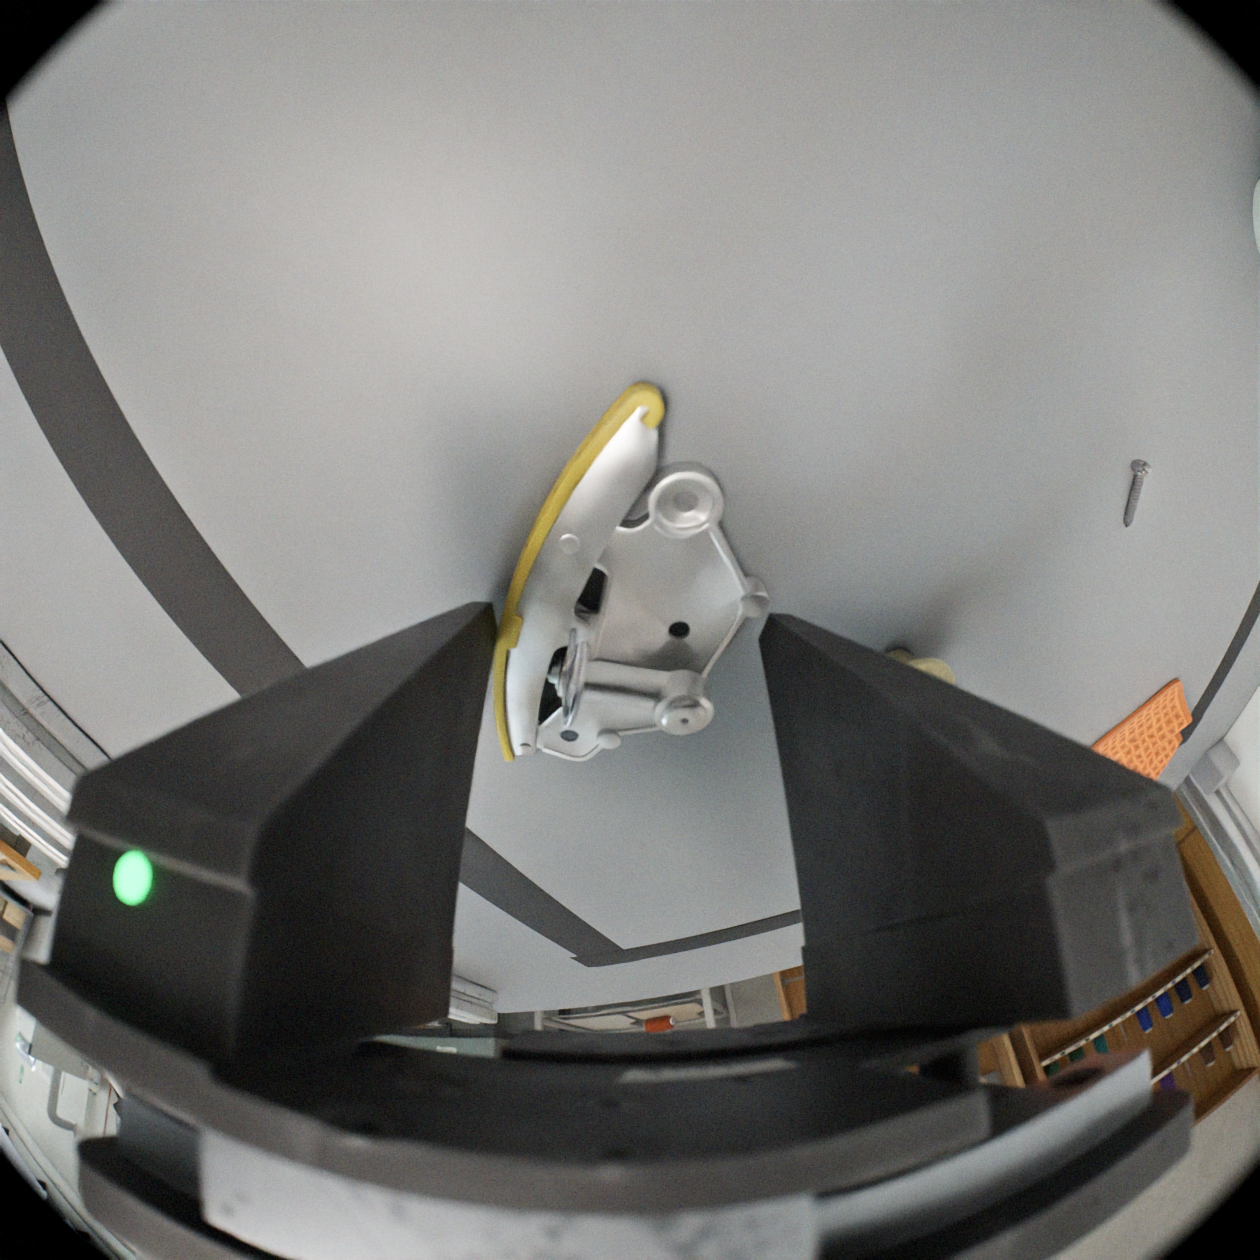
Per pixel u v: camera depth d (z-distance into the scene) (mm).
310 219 66
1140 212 64
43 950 1998
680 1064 54
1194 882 1112
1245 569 151
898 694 68
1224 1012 713
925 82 55
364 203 66
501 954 304
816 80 58
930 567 132
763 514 117
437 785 77
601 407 98
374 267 75
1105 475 115
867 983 61
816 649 93
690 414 101
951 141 63
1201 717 248
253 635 123
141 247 57
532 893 236
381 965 50
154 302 66
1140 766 246
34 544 90
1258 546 141
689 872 234
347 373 87
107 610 110
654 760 172
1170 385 95
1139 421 103
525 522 113
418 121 58
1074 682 179
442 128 60
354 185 64
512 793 178
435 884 73
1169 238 66
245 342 78
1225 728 288
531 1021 1868
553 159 67
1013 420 104
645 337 90
